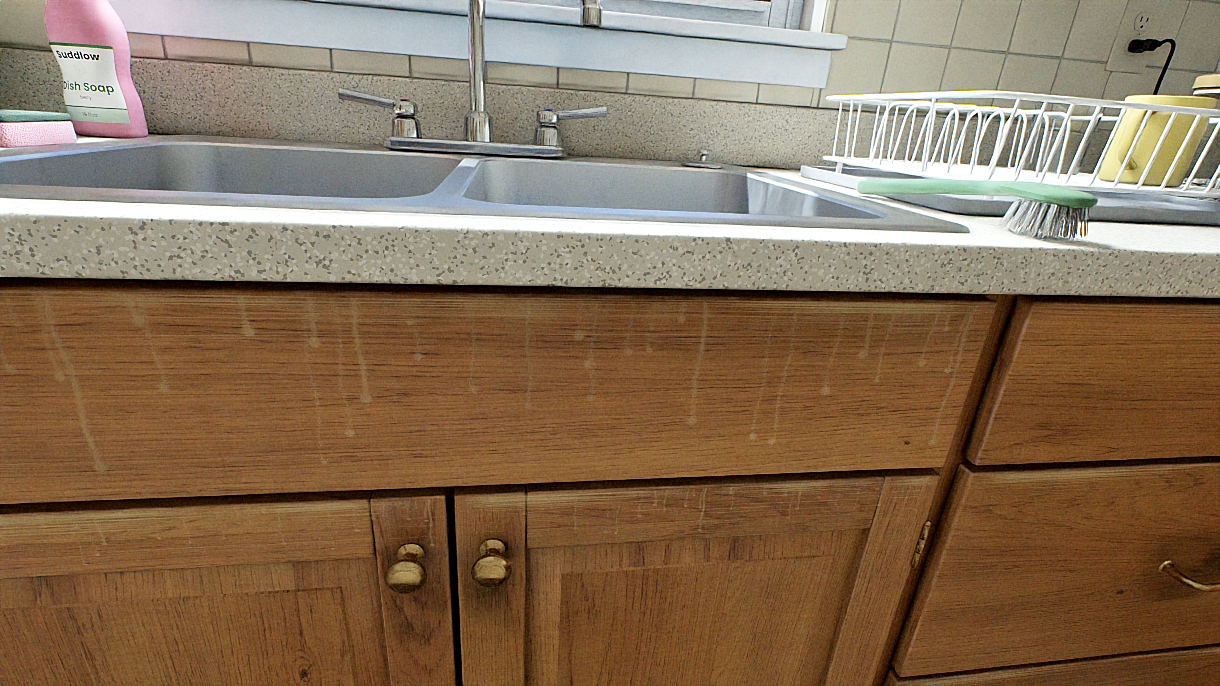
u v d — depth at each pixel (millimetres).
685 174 850
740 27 890
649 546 519
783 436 487
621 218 408
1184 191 613
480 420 437
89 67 707
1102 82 1040
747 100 956
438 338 407
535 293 408
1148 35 1015
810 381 470
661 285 383
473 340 412
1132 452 560
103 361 378
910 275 409
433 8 819
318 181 775
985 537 574
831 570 562
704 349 444
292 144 791
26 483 401
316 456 427
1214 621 693
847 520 536
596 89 914
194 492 423
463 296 399
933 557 588
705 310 431
